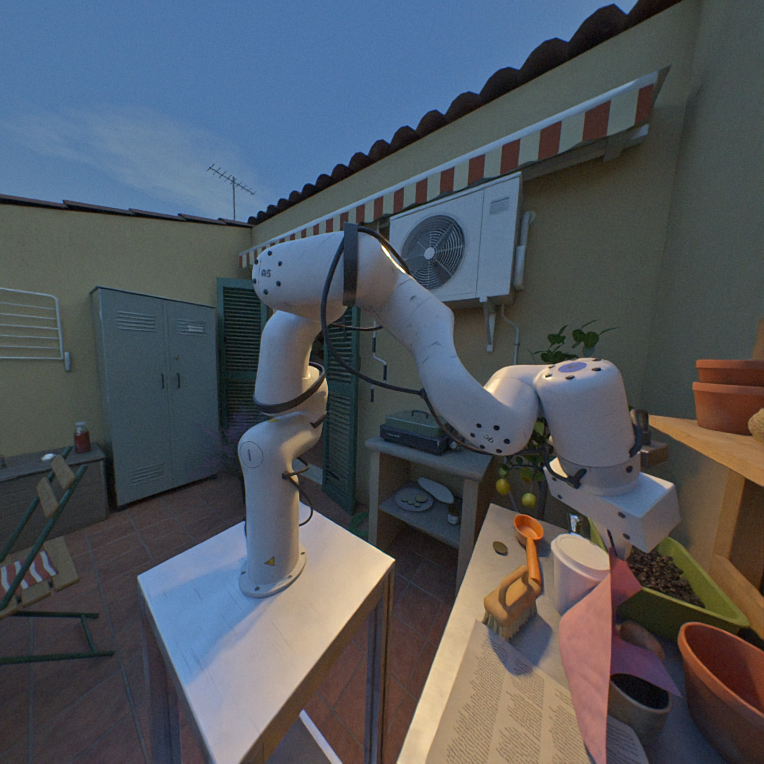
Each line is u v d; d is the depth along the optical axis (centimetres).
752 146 58.7
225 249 258.0
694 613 36.8
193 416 213.0
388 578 50.6
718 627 35.7
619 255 107.7
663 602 38.4
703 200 76.1
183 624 37.3
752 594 38.6
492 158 115.1
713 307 66.3
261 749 27.1
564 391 23.4
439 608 121.8
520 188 109.0
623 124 89.6
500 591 38.4
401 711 85.5
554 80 116.5
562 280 119.8
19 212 157.3
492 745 27.6
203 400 218.2
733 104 67.1
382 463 144.1
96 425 193.3
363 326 193.5
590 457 24.6
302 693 32.0
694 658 28.9
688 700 30.8
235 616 38.7
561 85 115.1
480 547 57.2
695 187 81.4
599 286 112.2
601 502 26.3
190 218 240.1
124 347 174.0
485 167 117.2
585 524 121.0
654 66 98.3
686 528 67.5
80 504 162.3
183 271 230.2
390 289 31.0
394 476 158.5
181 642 35.0
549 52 117.1
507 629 38.1
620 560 33.2
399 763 26.1
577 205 114.7
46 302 168.8
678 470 74.0
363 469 203.7
